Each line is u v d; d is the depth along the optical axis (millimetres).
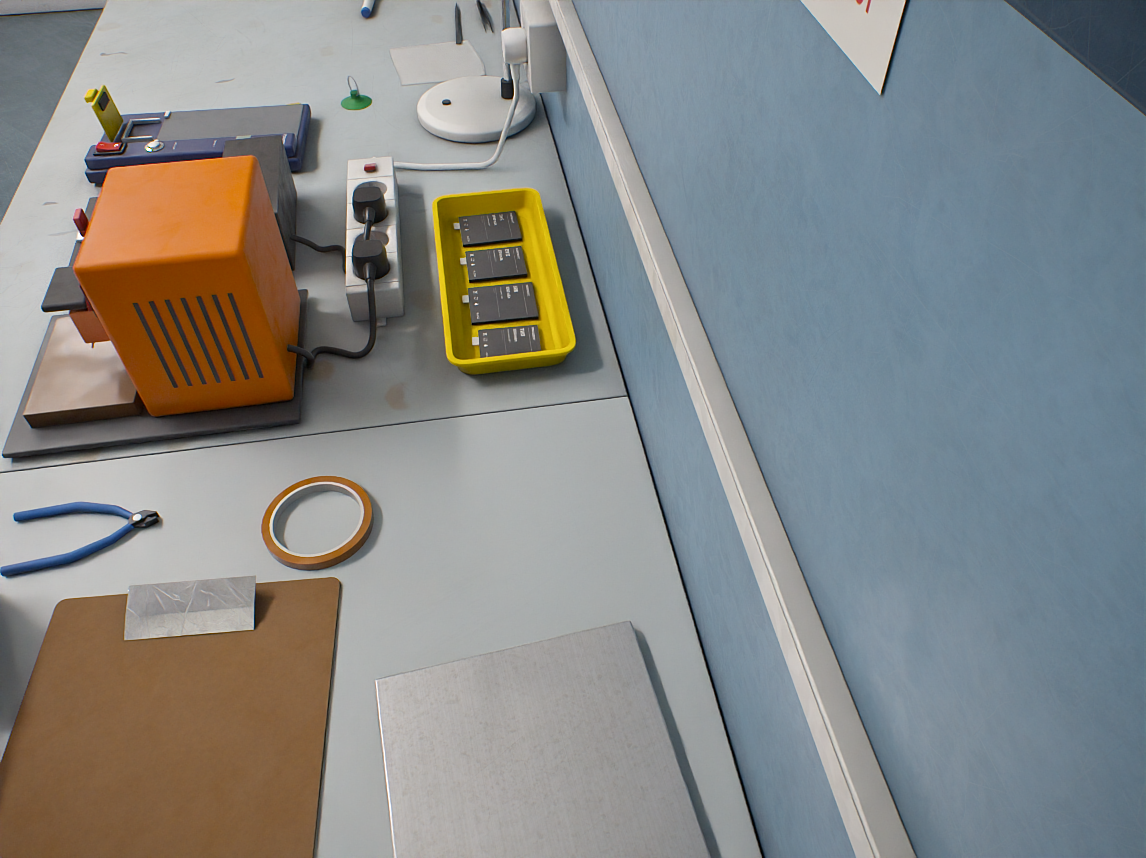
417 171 1137
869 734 379
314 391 866
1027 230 232
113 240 718
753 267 453
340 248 1012
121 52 1378
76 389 827
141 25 1445
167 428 817
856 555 369
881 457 334
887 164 302
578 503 769
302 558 720
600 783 593
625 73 699
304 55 1367
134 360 770
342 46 1387
